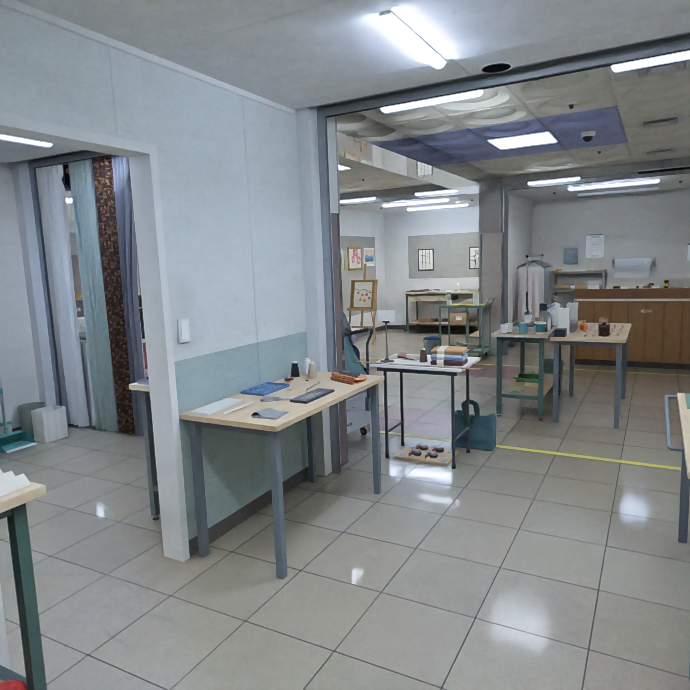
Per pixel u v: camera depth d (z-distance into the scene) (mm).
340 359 4180
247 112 3298
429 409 5754
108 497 3842
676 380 6633
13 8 2092
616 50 2926
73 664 2235
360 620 2429
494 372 7457
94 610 2579
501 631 2327
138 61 2606
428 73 3064
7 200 5195
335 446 4082
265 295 3513
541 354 5142
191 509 3012
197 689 2075
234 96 3194
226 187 3161
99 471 4344
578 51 2830
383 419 5455
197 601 2613
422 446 4473
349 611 2493
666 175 7753
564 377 7005
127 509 3638
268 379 3573
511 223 9345
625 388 5852
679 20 2508
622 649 2203
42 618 2537
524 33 2570
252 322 3409
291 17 2307
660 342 7267
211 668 2178
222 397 3195
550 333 5195
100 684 2121
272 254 3562
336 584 2704
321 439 4015
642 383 6544
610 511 3361
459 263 11627
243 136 3274
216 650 2277
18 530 1705
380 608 2506
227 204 3173
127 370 5137
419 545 3040
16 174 5198
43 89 2215
